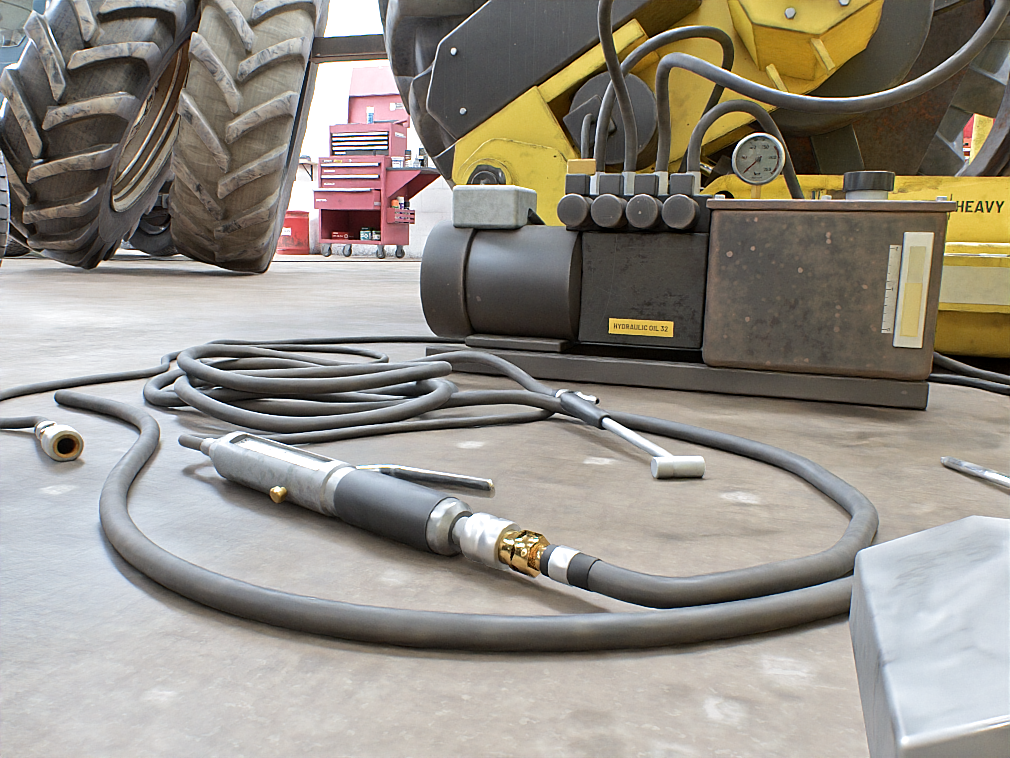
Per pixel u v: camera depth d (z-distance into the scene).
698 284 1.061
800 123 1.531
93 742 0.298
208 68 3.124
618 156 1.447
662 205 1.070
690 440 0.774
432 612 0.373
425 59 1.788
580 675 0.353
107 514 0.497
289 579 0.444
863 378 0.977
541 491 0.613
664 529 0.537
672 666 0.362
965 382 1.148
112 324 1.641
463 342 1.485
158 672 0.346
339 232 7.723
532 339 1.142
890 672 0.097
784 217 0.970
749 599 0.397
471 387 1.040
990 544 0.118
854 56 1.486
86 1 3.064
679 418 0.886
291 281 3.377
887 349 0.954
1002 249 1.245
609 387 1.066
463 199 1.158
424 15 1.698
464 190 1.156
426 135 1.937
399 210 7.459
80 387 0.972
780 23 1.195
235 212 3.440
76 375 1.052
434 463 0.682
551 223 1.464
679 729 0.315
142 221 6.641
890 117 1.884
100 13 3.081
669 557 0.489
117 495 0.529
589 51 1.435
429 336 1.486
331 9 8.133
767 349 0.997
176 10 3.222
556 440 0.772
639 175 1.038
